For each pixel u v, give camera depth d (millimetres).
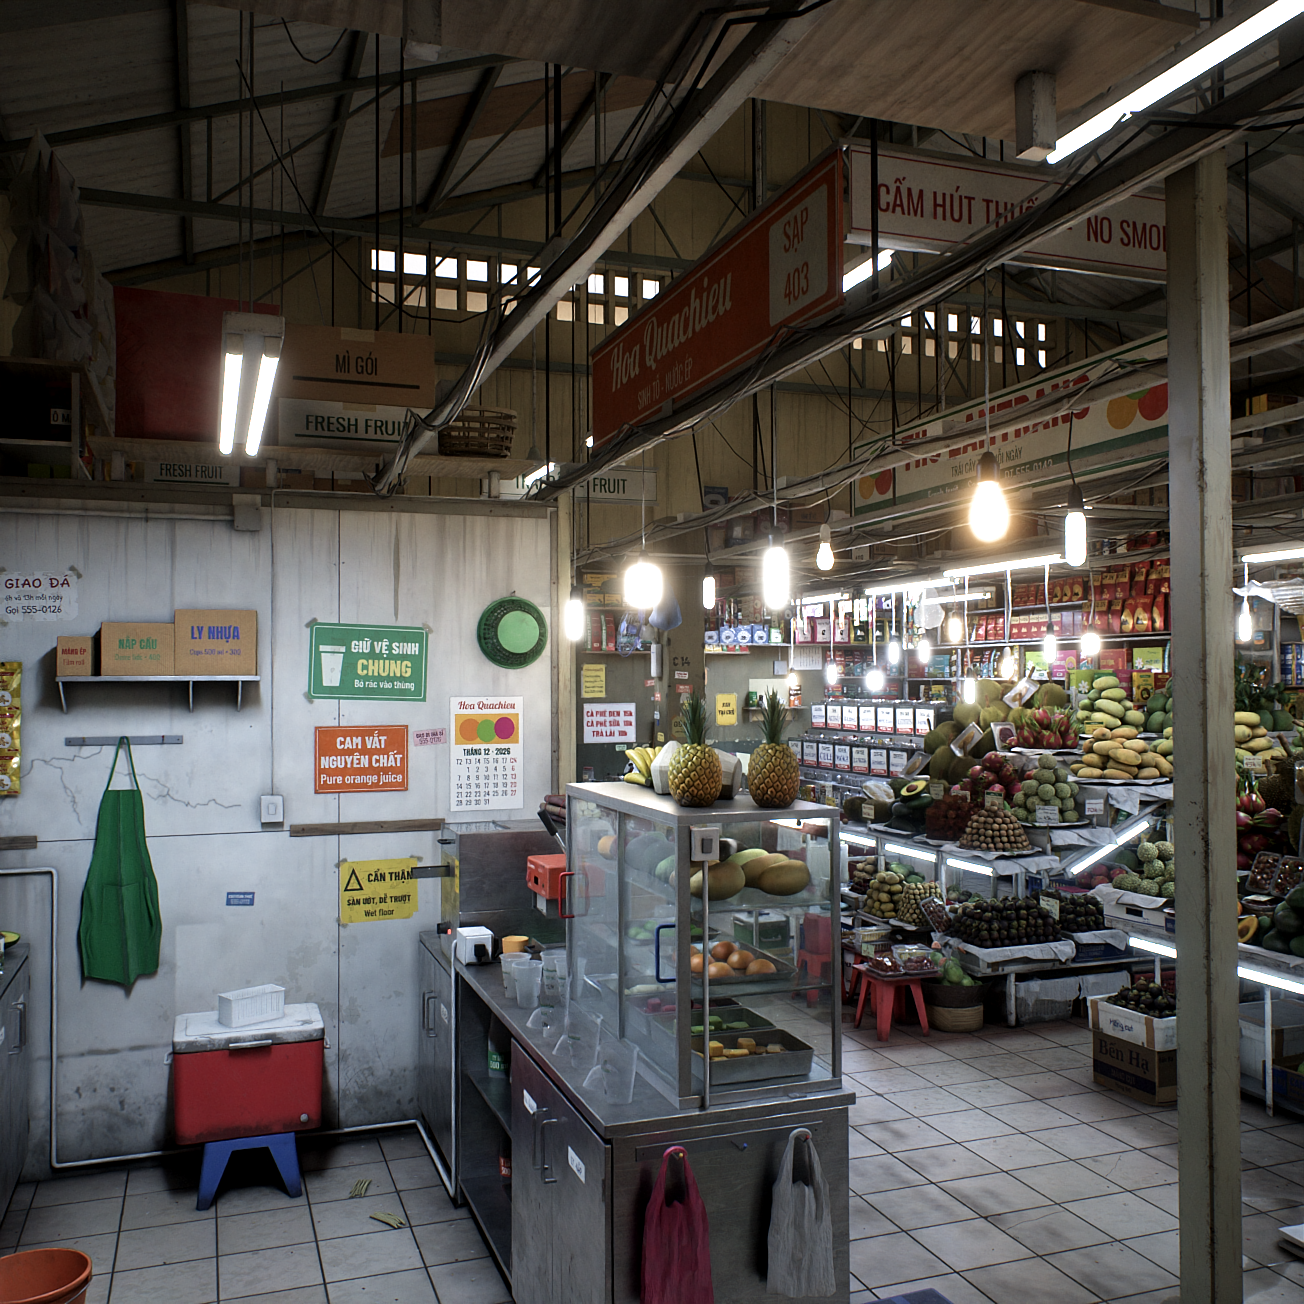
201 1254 3909
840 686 12244
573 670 11393
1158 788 6899
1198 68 2652
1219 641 1844
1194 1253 1848
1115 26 1653
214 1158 4270
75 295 4872
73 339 5327
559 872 3867
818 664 12247
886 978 6169
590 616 11303
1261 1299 3596
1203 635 1837
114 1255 3908
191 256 10051
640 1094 2813
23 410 5419
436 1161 4511
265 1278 3750
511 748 5115
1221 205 1864
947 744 8156
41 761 4522
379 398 4870
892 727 10411
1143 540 9590
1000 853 6479
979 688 8434
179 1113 4239
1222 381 1857
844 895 7368
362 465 4992
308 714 4845
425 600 5010
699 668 9234
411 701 4982
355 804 4899
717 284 3464
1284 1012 5614
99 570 4601
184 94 7279
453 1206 4257
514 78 8920
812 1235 2719
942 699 11932
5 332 7989
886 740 10307
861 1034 6294
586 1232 2746
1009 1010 6397
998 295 13067
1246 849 5384
